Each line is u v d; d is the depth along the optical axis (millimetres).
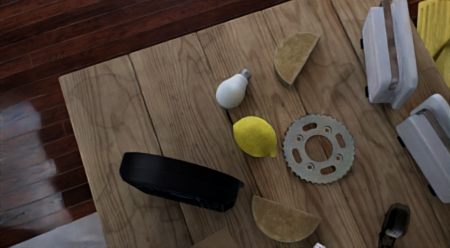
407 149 894
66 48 1763
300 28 970
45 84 1718
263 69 940
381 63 821
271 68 941
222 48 953
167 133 897
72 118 903
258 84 930
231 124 905
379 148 894
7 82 1718
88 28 1790
